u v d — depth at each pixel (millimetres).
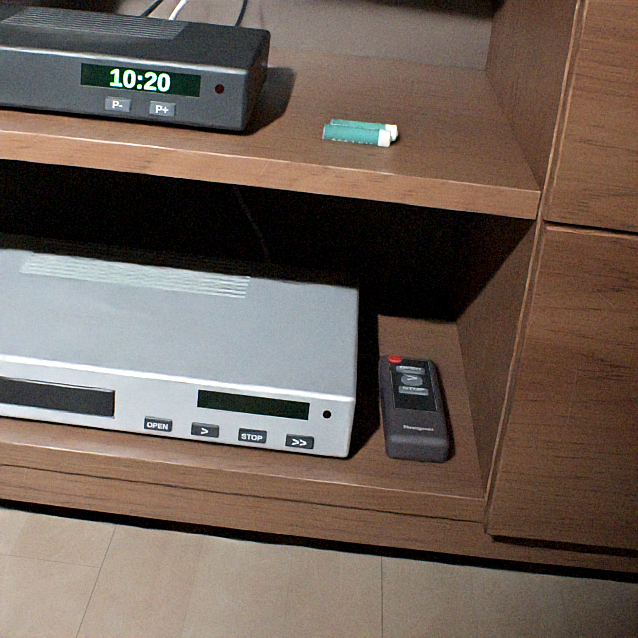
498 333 808
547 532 769
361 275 1140
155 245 1139
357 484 784
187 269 969
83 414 800
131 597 771
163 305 893
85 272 938
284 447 801
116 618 748
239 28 854
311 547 848
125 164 707
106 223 1133
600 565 803
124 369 787
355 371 825
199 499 798
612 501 758
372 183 704
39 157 708
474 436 864
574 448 744
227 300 916
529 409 735
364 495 786
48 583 774
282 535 859
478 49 1051
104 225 1134
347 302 939
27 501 806
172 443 807
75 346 811
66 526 838
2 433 794
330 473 793
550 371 724
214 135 740
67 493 802
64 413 799
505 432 743
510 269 788
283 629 758
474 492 790
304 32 1053
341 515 797
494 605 805
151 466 785
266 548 841
